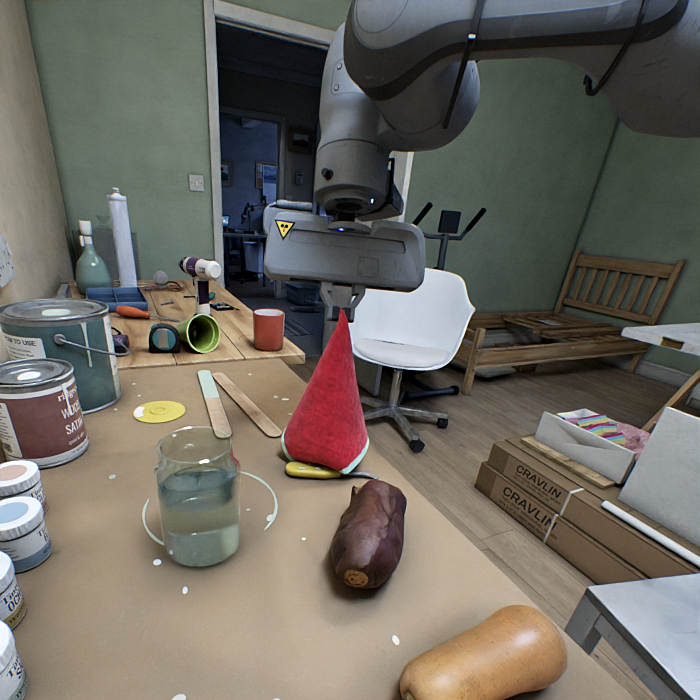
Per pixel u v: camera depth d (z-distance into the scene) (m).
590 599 0.599
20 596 0.336
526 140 3.264
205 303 1.231
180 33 2.177
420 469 1.997
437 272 2.249
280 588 0.386
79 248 2.428
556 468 1.591
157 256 2.611
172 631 0.339
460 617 0.369
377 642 0.342
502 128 3.137
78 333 0.614
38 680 0.297
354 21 0.347
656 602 0.585
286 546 0.435
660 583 0.618
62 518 0.449
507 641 0.293
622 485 1.511
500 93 3.007
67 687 0.294
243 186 6.978
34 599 0.357
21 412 0.486
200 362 0.963
